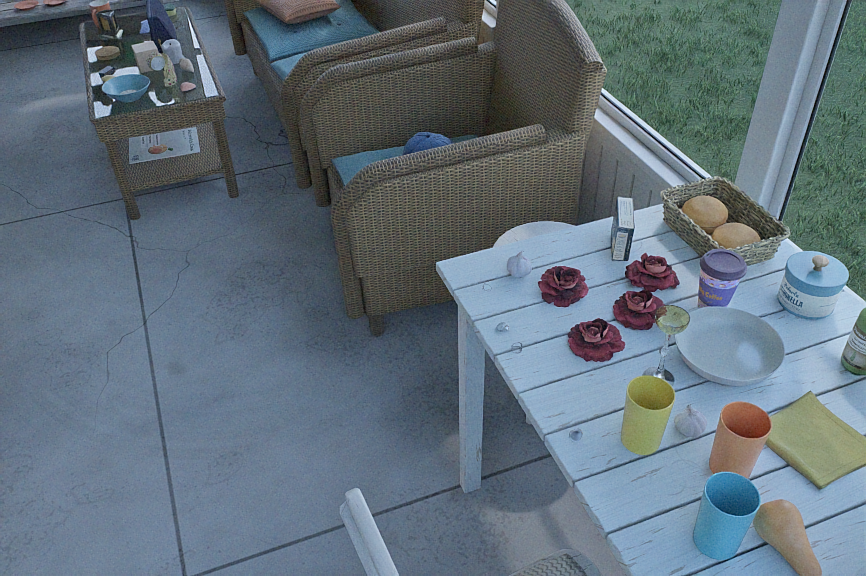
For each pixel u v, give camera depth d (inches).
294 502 82.52
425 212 89.07
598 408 53.37
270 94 139.21
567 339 58.50
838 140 136.50
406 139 111.49
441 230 91.26
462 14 113.10
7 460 87.52
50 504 83.01
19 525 81.15
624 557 44.93
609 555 77.09
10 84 159.68
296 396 93.78
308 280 110.20
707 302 59.26
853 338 54.10
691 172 81.98
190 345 100.81
